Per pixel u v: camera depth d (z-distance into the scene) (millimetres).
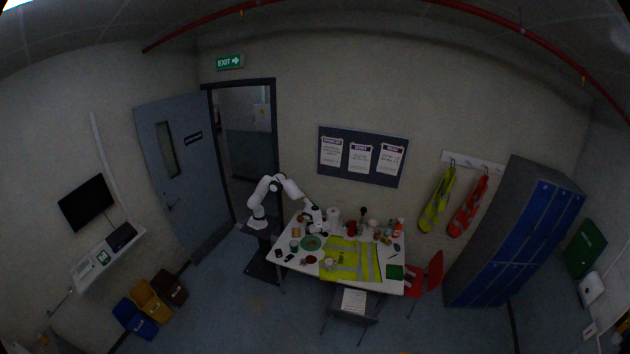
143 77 1215
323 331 1604
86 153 857
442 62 1094
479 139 1232
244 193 3723
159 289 1599
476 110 1146
